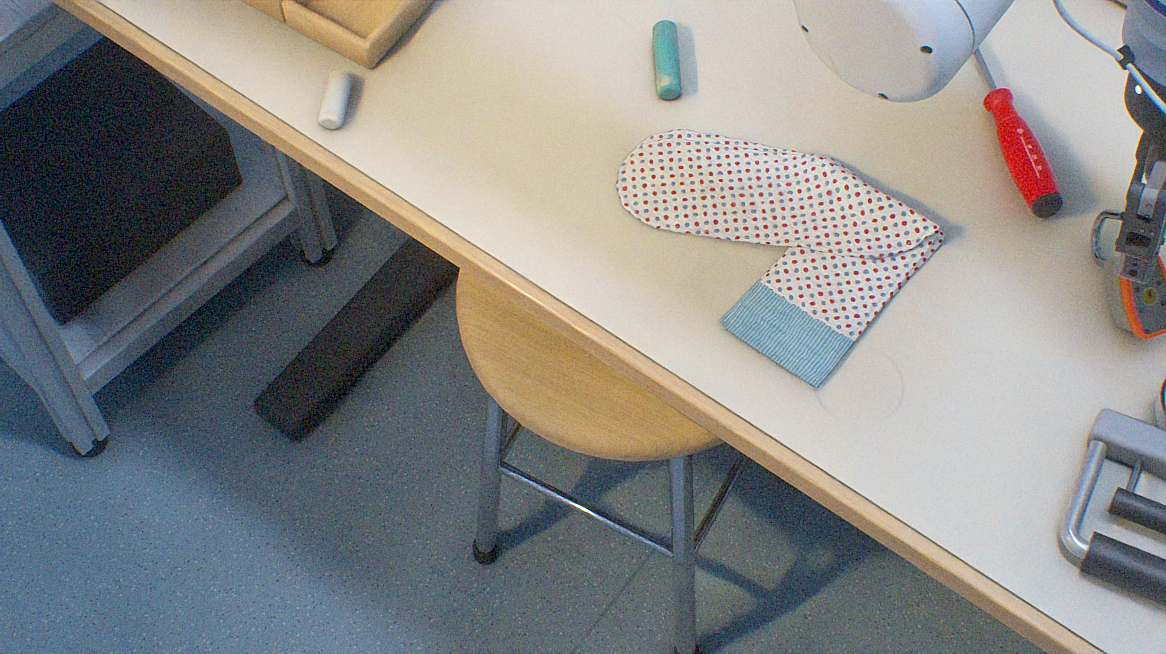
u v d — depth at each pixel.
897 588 2.019
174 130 2.040
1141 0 1.067
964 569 1.212
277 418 2.086
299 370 2.117
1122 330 1.306
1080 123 1.401
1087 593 1.202
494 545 2.014
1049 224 1.353
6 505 2.079
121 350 2.025
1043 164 1.348
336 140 1.398
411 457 2.107
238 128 2.181
